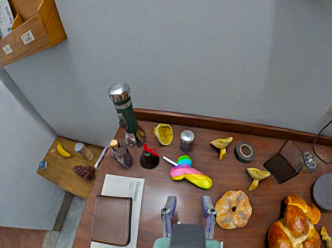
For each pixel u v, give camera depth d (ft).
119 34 0.798
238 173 1.002
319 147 1.060
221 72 0.904
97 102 1.435
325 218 0.585
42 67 1.097
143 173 1.042
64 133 2.439
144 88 1.169
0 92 1.154
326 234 0.473
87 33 0.797
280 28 0.533
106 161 1.109
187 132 1.052
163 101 1.254
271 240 0.542
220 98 1.093
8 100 1.319
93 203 0.867
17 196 1.453
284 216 0.644
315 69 0.614
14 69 1.144
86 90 1.306
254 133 1.212
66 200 2.799
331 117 0.842
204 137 1.251
